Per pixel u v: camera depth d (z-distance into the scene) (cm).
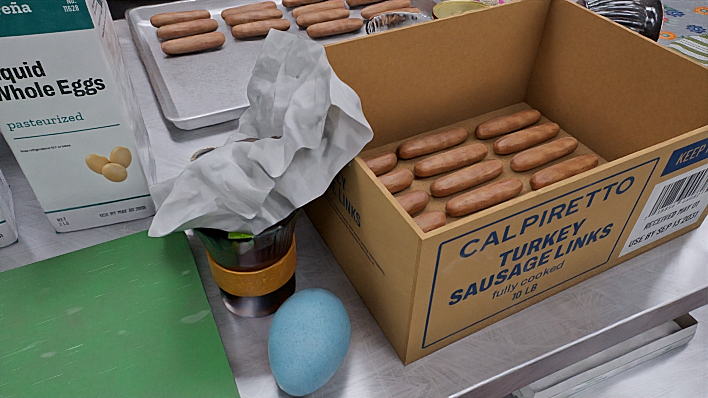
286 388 36.6
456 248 34.1
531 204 35.1
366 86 54.8
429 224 49.4
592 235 42.4
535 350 42.3
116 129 45.6
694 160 42.6
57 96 42.3
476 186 56.1
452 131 60.1
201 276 47.3
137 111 51.8
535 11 59.6
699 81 47.9
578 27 57.4
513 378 41.8
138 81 71.7
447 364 41.2
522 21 59.6
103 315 43.0
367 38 51.3
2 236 49.0
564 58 60.4
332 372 37.5
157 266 46.7
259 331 43.2
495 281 39.5
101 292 44.6
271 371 40.7
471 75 61.0
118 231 51.3
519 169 57.0
